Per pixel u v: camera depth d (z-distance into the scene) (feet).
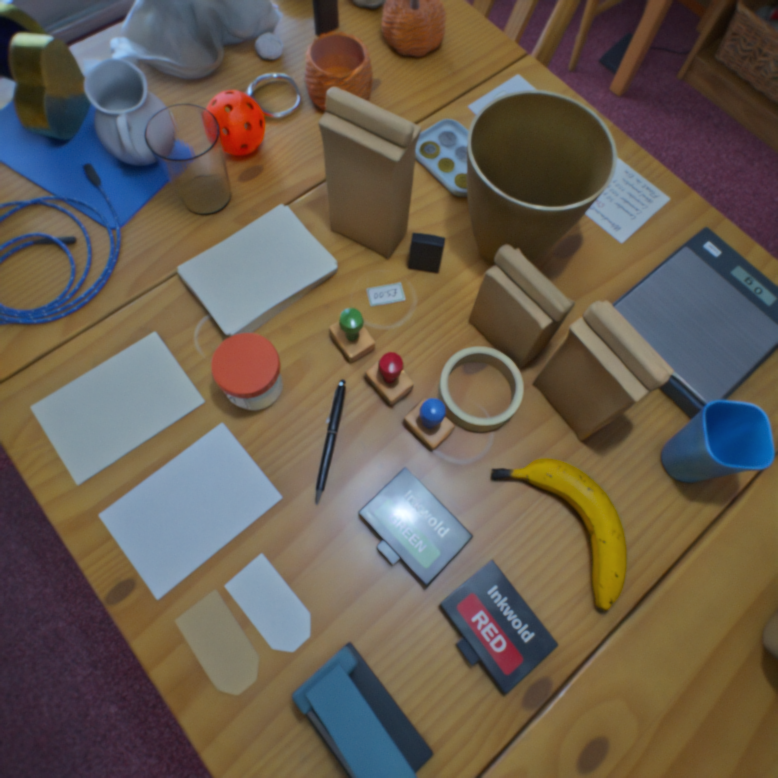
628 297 2.098
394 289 2.183
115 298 2.111
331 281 2.185
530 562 1.847
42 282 2.120
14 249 2.148
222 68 2.553
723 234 2.364
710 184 5.639
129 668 3.852
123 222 2.219
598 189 1.864
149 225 2.234
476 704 1.691
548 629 1.776
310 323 2.116
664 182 2.447
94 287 2.113
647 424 2.041
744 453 1.793
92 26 5.924
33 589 3.998
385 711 1.649
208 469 1.897
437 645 1.743
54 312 2.066
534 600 1.805
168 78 2.516
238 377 1.803
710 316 2.087
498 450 1.977
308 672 1.699
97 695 3.785
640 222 2.360
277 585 1.779
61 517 1.822
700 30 6.403
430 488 1.917
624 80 5.835
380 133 1.730
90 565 1.774
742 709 1.724
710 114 5.982
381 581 1.802
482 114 1.853
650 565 1.863
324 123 1.759
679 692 1.732
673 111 5.969
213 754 1.611
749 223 5.490
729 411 1.781
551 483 1.861
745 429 1.797
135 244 2.200
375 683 1.674
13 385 1.971
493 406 2.035
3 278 2.118
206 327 2.088
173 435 1.937
